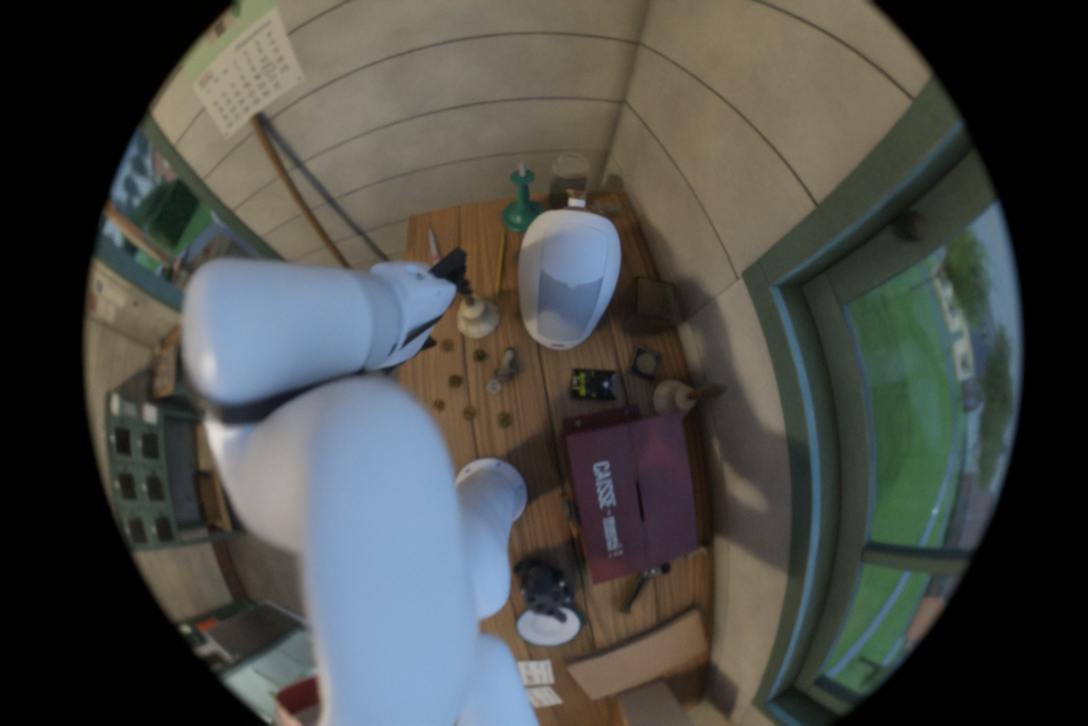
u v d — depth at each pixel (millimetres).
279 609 592
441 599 52
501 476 383
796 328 248
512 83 405
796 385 233
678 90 294
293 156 351
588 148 628
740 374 352
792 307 256
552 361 485
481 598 122
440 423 440
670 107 336
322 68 193
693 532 299
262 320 62
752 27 95
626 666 281
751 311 312
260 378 62
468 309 438
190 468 611
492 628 327
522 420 453
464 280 287
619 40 309
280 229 535
